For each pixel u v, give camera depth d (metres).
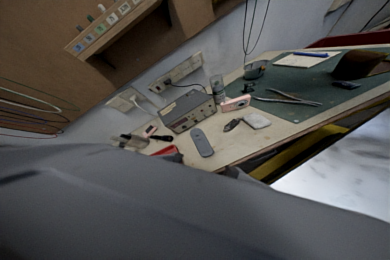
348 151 0.280
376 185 0.231
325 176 0.272
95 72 0.302
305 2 0.374
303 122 0.232
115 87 0.358
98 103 0.395
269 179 0.569
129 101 0.414
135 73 0.345
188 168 0.056
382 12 0.574
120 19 0.203
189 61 0.368
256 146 0.246
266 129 0.260
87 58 0.233
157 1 0.205
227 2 0.283
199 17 0.287
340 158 0.279
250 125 0.275
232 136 0.291
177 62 0.379
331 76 0.264
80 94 0.335
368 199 0.225
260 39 0.429
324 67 0.289
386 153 0.250
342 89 0.234
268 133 0.251
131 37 0.269
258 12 0.343
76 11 0.208
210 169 0.262
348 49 0.289
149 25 0.263
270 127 0.258
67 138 0.478
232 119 0.327
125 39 0.268
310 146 0.641
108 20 0.199
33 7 0.188
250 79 0.404
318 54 0.307
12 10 0.183
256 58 0.480
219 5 0.282
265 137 0.249
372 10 0.533
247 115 0.289
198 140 0.310
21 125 0.345
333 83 0.246
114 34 0.217
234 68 0.507
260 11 0.343
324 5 0.411
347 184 0.249
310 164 0.298
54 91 0.302
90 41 0.212
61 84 0.295
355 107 0.206
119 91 0.388
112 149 0.062
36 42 0.220
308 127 0.222
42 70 0.258
